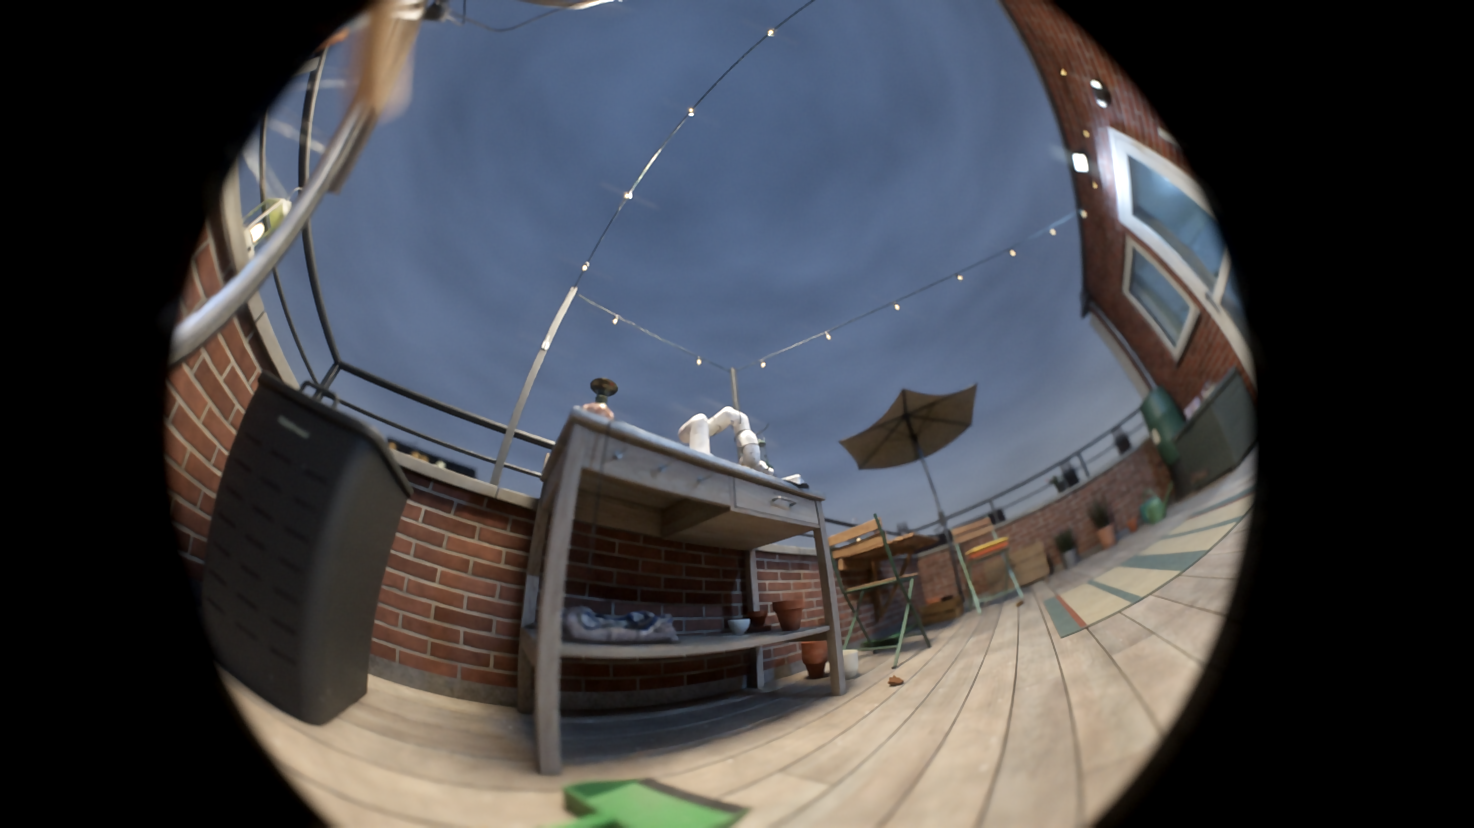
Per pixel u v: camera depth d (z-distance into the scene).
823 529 1.256
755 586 1.454
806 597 1.727
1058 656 0.376
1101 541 1.270
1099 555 1.175
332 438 0.310
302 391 0.263
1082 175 0.734
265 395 0.184
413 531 0.712
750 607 1.396
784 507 1.162
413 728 0.268
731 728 0.684
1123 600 0.328
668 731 0.660
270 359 0.246
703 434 1.246
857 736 0.494
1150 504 0.750
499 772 0.269
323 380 0.659
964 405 2.822
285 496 0.198
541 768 0.320
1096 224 0.951
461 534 0.828
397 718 0.266
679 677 1.050
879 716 0.579
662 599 1.199
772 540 1.381
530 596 0.842
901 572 2.066
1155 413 0.851
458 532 0.823
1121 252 0.802
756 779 0.376
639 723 0.712
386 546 0.499
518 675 0.680
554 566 0.578
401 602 0.580
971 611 1.875
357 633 0.303
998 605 1.611
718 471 1.033
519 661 0.707
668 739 0.600
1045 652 0.453
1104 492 1.458
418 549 0.700
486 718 0.487
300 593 0.165
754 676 1.200
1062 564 1.681
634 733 0.626
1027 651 0.545
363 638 0.327
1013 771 0.126
